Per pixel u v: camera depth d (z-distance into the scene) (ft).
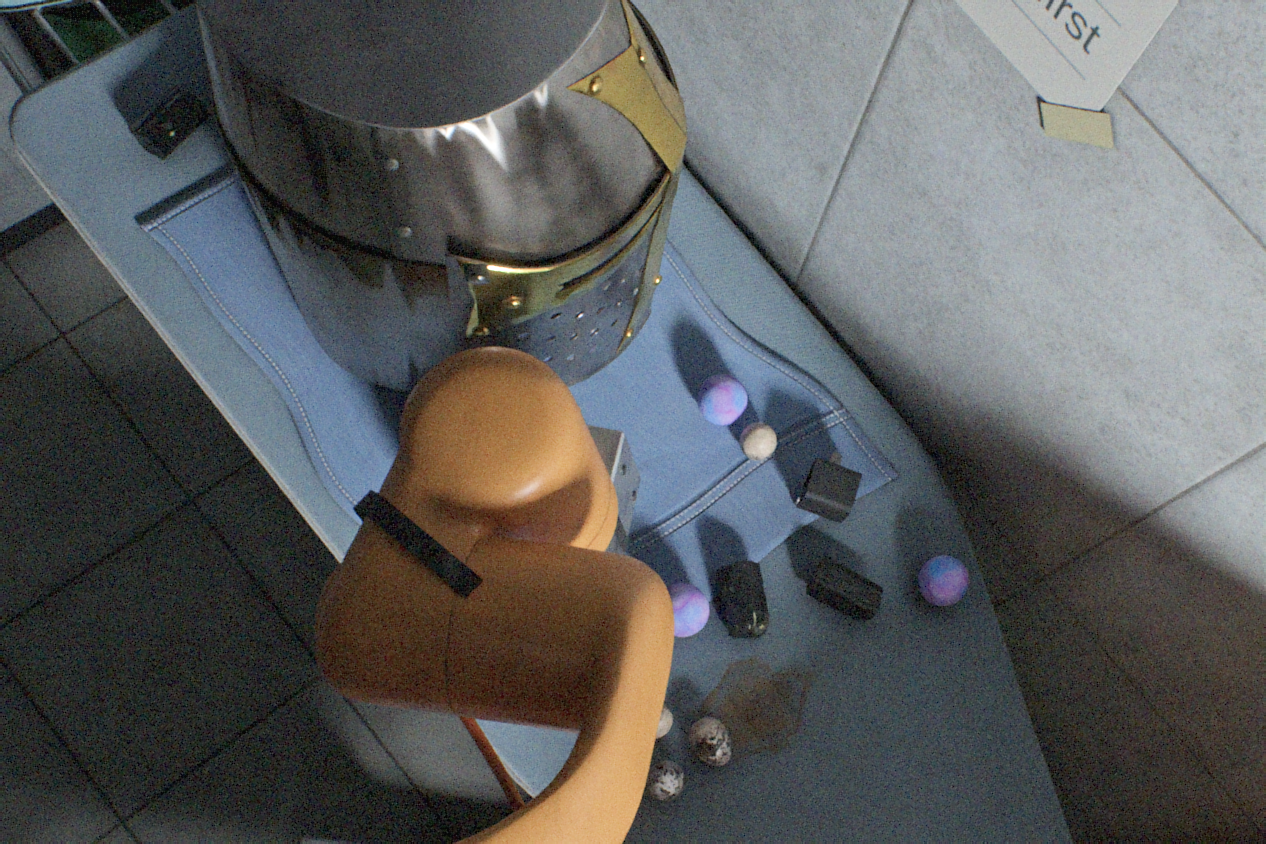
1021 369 2.517
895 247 2.608
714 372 2.873
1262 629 2.416
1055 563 2.923
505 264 2.068
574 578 1.515
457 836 5.124
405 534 1.520
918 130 2.289
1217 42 1.646
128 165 2.776
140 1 5.847
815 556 2.806
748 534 2.782
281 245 2.212
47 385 5.329
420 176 1.850
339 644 1.503
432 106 1.772
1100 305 2.187
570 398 1.601
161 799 4.970
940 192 2.356
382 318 2.273
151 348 5.448
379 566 1.509
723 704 2.678
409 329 2.297
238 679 5.142
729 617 2.667
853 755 2.699
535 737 2.594
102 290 5.480
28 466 5.226
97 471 5.269
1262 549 2.257
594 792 1.361
